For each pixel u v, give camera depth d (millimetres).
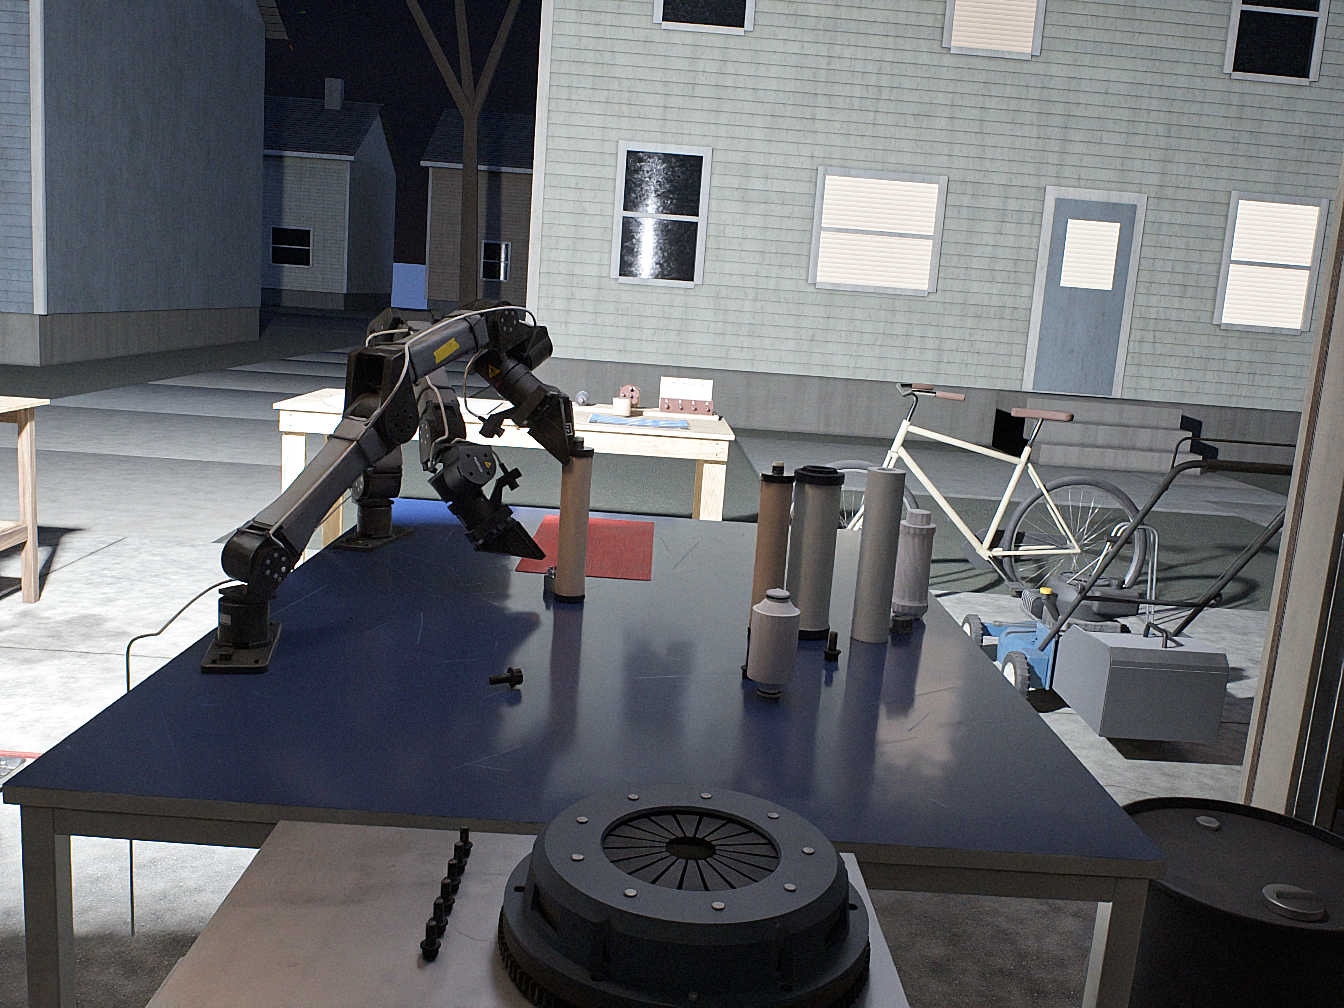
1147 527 5205
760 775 1181
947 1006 2249
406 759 1155
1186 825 1626
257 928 823
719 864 817
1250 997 1362
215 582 4869
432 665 1443
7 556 5028
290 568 1444
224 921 828
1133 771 3524
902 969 2367
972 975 2362
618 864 812
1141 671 3502
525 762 1170
